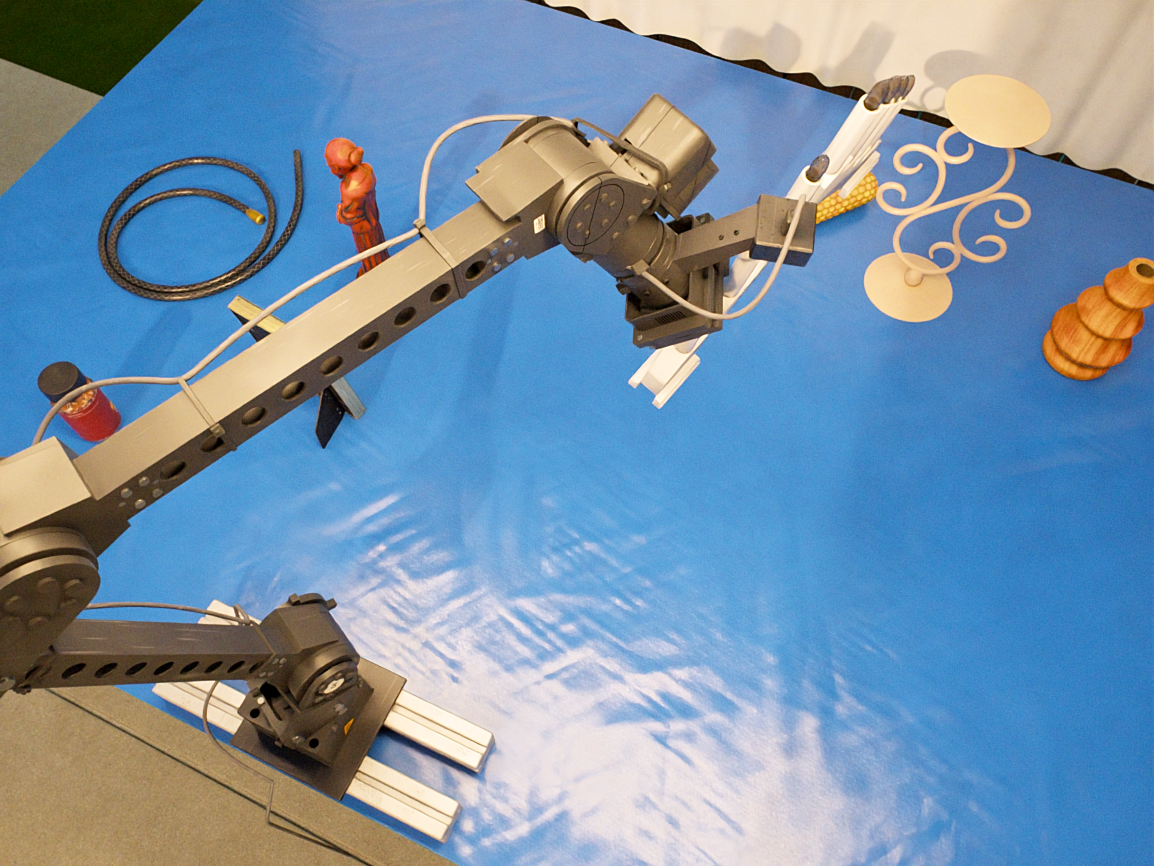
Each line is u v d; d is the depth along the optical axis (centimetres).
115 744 187.0
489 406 123.4
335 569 111.9
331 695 86.3
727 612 109.5
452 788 99.6
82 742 187.1
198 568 111.8
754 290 133.4
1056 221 140.3
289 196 141.8
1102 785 100.2
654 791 99.6
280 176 143.8
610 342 128.7
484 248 57.1
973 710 104.1
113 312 130.7
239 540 113.7
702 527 114.9
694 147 62.7
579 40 160.1
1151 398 124.7
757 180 144.1
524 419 122.5
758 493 117.3
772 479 118.3
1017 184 144.0
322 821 180.1
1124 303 113.6
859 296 132.9
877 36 145.5
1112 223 140.1
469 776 100.3
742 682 105.5
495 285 133.5
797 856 96.6
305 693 84.0
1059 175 145.0
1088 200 142.4
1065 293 133.5
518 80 155.0
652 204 66.3
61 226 138.5
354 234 121.5
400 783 96.0
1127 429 122.3
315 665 83.1
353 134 148.4
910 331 130.0
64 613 50.9
